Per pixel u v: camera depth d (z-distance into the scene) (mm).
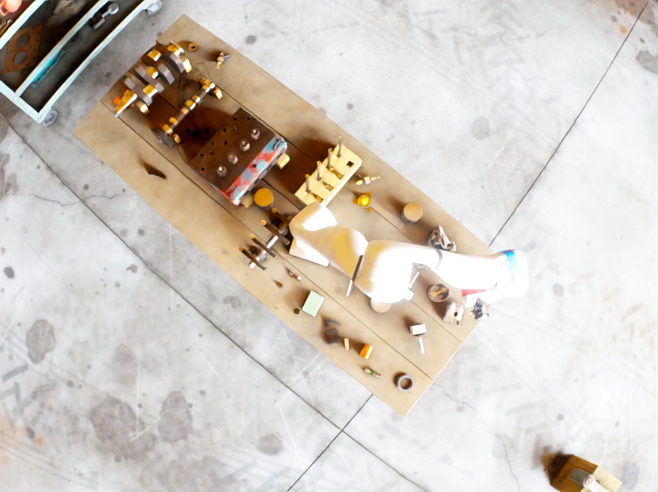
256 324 2486
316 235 1279
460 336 1708
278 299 1708
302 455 2407
